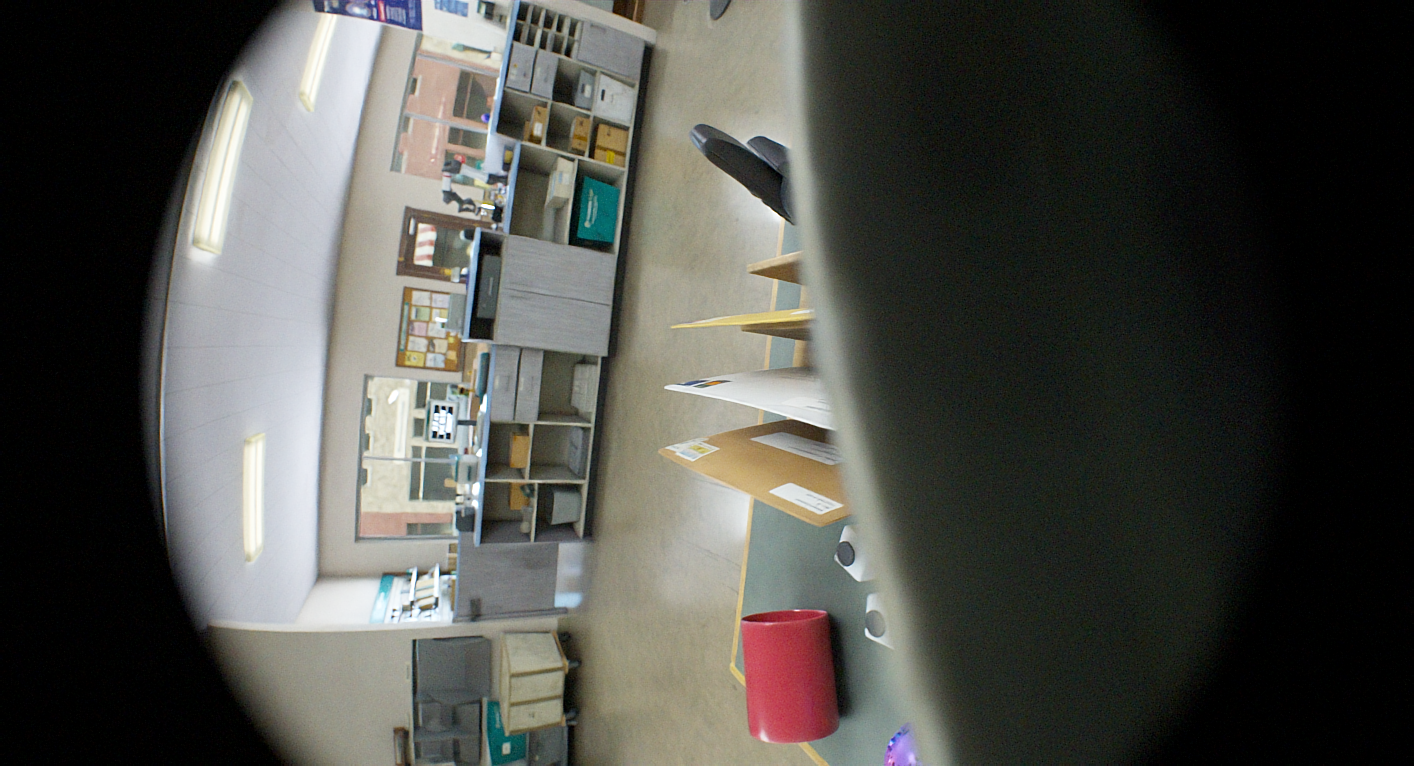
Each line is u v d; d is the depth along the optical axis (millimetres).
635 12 4243
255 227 3971
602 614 3685
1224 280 93
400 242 7651
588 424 3981
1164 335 74
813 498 282
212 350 3407
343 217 7139
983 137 62
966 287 53
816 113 51
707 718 2202
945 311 50
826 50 53
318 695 3607
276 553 5242
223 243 3368
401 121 7656
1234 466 72
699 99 2928
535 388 3755
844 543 398
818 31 54
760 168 446
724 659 2124
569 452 4312
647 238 3519
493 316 3435
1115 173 76
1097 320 65
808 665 408
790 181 449
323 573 7372
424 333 7923
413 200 7709
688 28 3225
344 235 7274
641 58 3824
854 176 51
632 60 3754
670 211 3169
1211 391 78
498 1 3396
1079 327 61
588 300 3731
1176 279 81
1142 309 72
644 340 3384
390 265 7626
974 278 54
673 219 3110
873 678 406
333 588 7044
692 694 2348
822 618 431
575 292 3683
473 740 4181
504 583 4389
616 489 3629
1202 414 72
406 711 3953
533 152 3599
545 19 3576
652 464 3053
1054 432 51
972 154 60
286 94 4032
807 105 51
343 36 5302
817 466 335
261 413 4645
